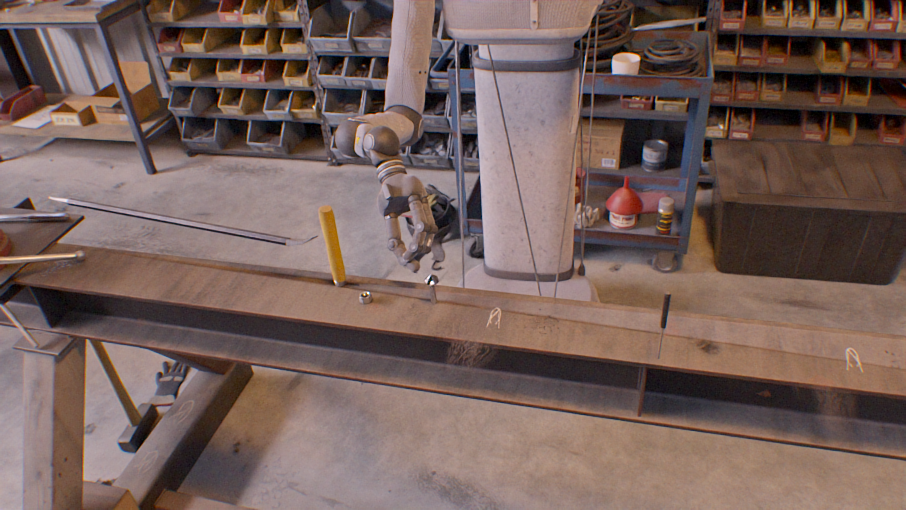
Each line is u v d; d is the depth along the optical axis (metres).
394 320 1.377
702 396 1.344
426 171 3.646
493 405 2.326
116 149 4.149
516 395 1.395
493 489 2.063
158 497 2.037
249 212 3.444
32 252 1.652
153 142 4.188
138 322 1.665
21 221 1.775
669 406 1.343
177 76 3.697
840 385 1.158
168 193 3.662
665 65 2.526
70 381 1.681
